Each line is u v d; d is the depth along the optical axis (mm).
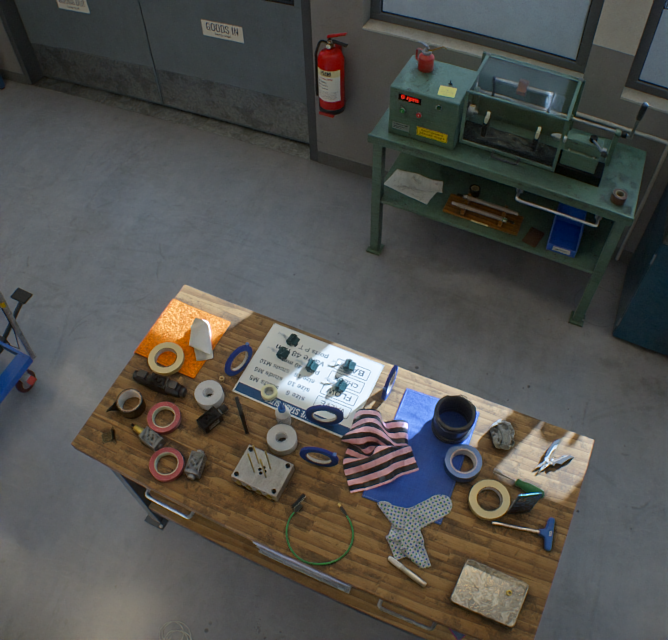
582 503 2811
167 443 2095
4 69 4805
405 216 3865
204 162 4180
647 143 2997
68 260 3704
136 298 3530
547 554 1859
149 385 2186
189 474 2000
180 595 2596
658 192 3179
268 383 2226
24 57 4629
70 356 3309
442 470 2029
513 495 1976
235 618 2542
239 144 4280
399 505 1963
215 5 3654
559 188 2826
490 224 3236
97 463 2954
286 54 3736
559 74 2754
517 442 2083
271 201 3952
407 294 3524
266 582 2634
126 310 3482
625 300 3250
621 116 2955
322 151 4062
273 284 3574
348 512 1956
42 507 2817
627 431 3016
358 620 2537
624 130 2982
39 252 3747
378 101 3563
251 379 2235
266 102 4111
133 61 4320
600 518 2765
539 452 2060
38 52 4666
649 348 3251
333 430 2120
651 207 3270
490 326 3395
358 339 3358
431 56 2842
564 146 2784
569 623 2498
